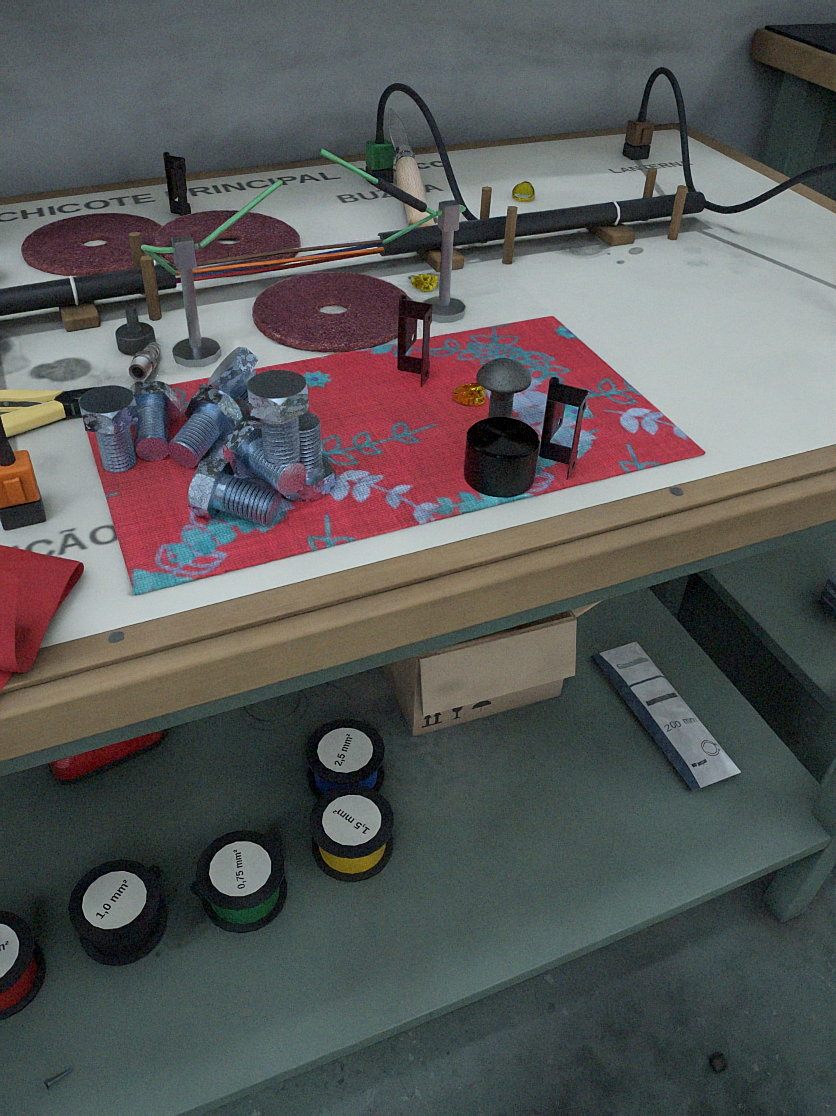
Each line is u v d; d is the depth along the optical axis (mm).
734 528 528
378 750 1061
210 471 474
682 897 991
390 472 527
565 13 933
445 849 1027
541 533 495
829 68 945
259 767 1100
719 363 637
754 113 1099
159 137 856
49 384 590
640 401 592
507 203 844
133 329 614
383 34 877
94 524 488
